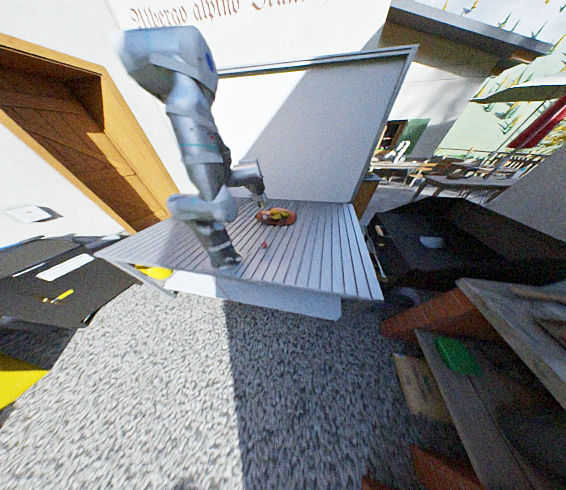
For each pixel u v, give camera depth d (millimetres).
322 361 1001
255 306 1343
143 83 335
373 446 721
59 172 1238
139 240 958
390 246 879
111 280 1298
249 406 835
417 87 3731
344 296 619
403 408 821
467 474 534
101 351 1067
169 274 1659
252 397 865
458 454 699
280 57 1347
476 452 511
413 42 3272
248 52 1362
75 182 1328
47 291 981
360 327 1180
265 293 1216
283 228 1064
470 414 581
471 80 3495
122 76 1488
